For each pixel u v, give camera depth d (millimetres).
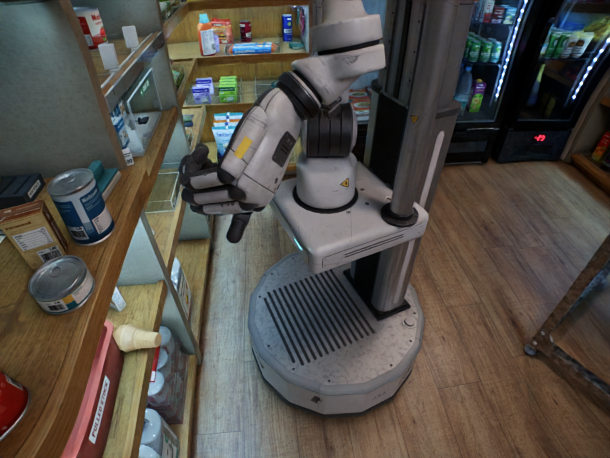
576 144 2416
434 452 1137
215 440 1168
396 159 878
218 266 1763
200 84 2065
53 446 380
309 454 1140
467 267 1764
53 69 615
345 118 737
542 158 2516
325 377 1076
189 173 421
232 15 2020
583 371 1222
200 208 465
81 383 440
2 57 598
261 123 407
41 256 542
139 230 894
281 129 423
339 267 1411
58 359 435
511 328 1497
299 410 1251
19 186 680
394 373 1088
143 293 999
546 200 2189
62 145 715
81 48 604
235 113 2311
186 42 2083
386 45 797
